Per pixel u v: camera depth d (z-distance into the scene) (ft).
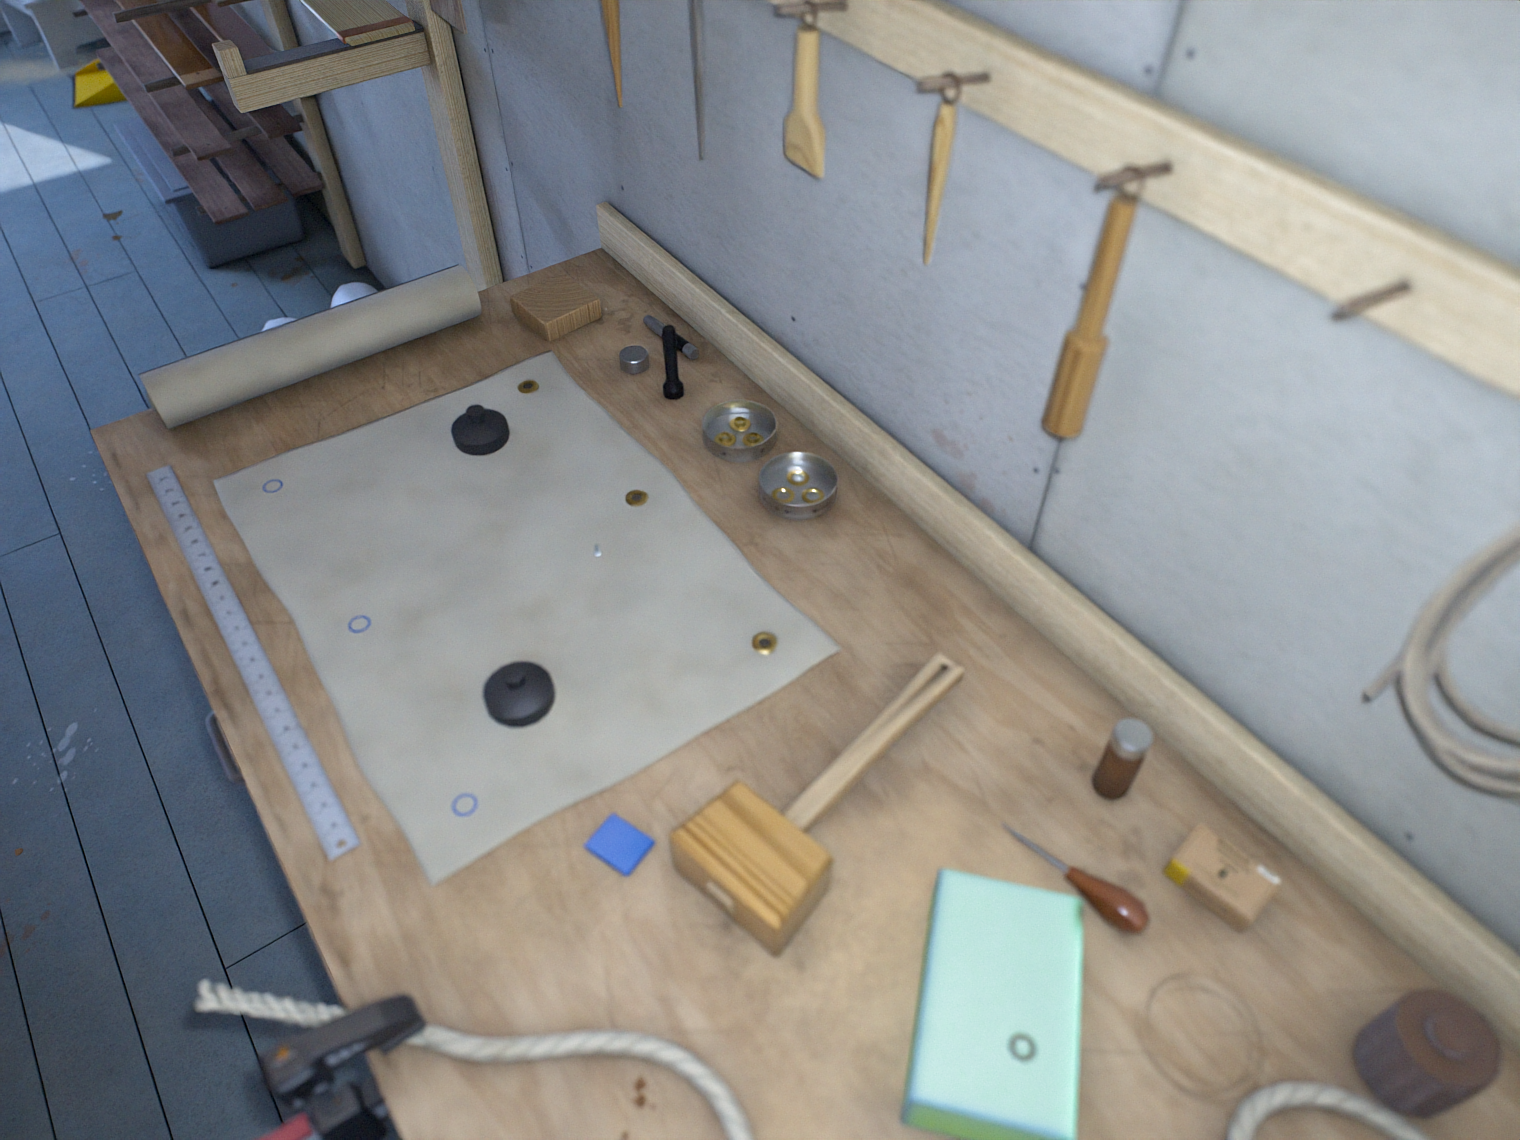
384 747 3.278
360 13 5.672
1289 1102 2.562
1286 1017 2.736
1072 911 2.721
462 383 4.497
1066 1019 2.539
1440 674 2.193
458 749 3.273
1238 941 2.871
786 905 2.726
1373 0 1.965
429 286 4.599
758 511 3.981
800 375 4.168
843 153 3.448
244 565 3.794
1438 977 2.791
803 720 3.350
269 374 4.332
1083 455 3.139
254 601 3.681
